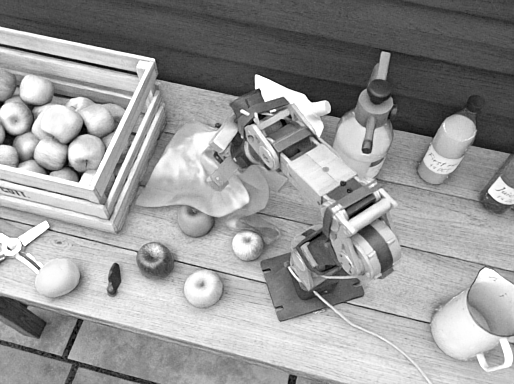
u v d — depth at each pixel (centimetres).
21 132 106.8
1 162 100.4
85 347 171.3
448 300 94.1
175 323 96.6
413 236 106.8
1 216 106.7
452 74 105.8
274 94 103.4
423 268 103.4
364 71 110.8
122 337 173.3
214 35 112.7
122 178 100.0
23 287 99.3
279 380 167.7
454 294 100.8
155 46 120.9
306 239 85.9
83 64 128.0
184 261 102.8
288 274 100.9
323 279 93.7
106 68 131.6
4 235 103.9
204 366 169.3
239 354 94.1
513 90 105.4
